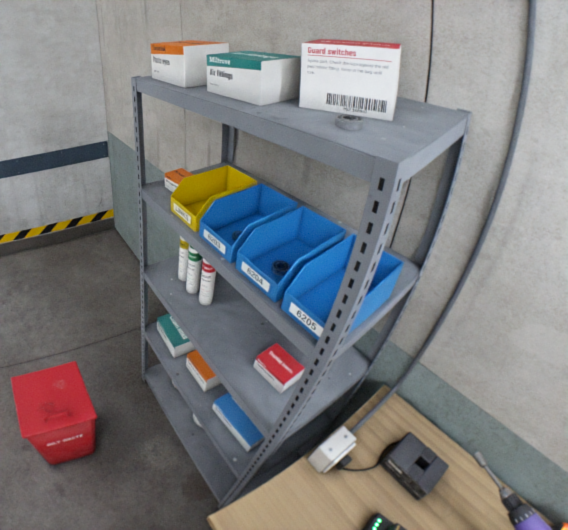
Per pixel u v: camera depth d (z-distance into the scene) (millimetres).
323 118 567
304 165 1023
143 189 1252
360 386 752
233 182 1104
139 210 1309
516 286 353
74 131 2915
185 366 1253
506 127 403
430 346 544
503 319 366
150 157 2240
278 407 679
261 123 613
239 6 1199
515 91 377
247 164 1317
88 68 2822
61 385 1231
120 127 2690
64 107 2836
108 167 3103
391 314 672
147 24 1951
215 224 939
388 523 271
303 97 641
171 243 2121
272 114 624
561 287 255
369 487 384
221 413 964
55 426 1034
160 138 2055
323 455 478
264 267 751
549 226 301
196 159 1697
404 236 670
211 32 1400
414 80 619
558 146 292
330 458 458
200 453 1094
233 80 762
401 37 633
